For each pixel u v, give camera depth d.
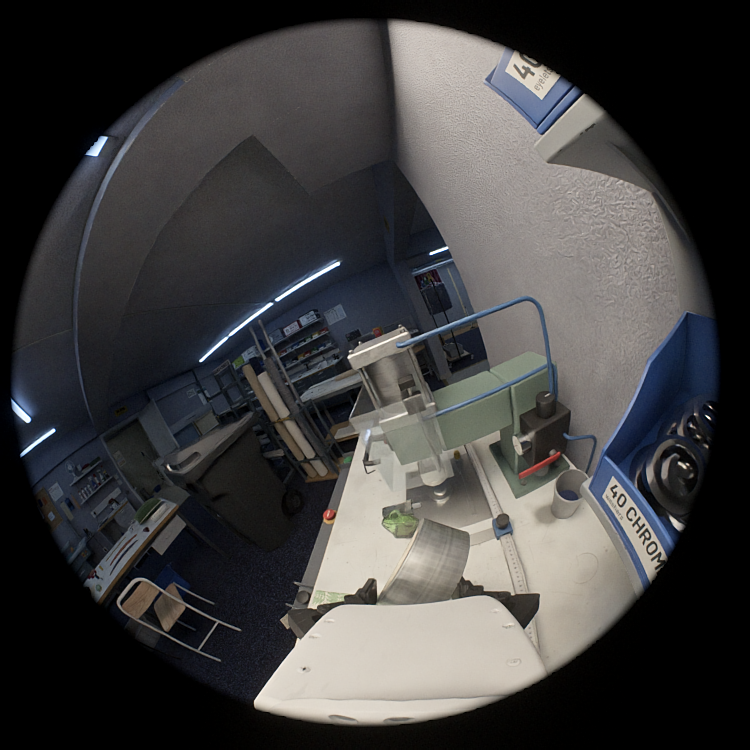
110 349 0.529
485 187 0.254
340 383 2.100
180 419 3.016
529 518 0.244
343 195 1.107
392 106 0.223
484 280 0.515
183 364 2.909
